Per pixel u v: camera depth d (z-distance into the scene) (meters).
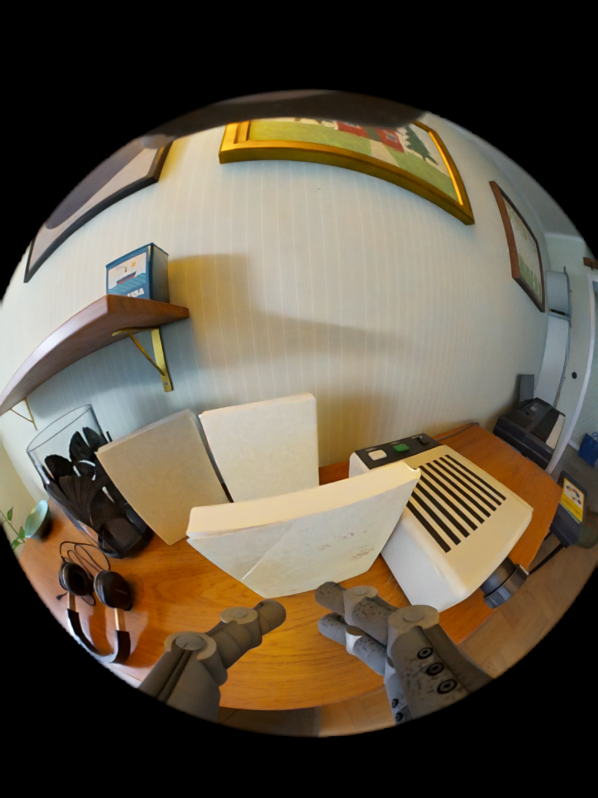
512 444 0.472
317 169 0.155
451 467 0.214
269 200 0.183
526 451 0.402
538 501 0.188
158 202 0.117
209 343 0.278
